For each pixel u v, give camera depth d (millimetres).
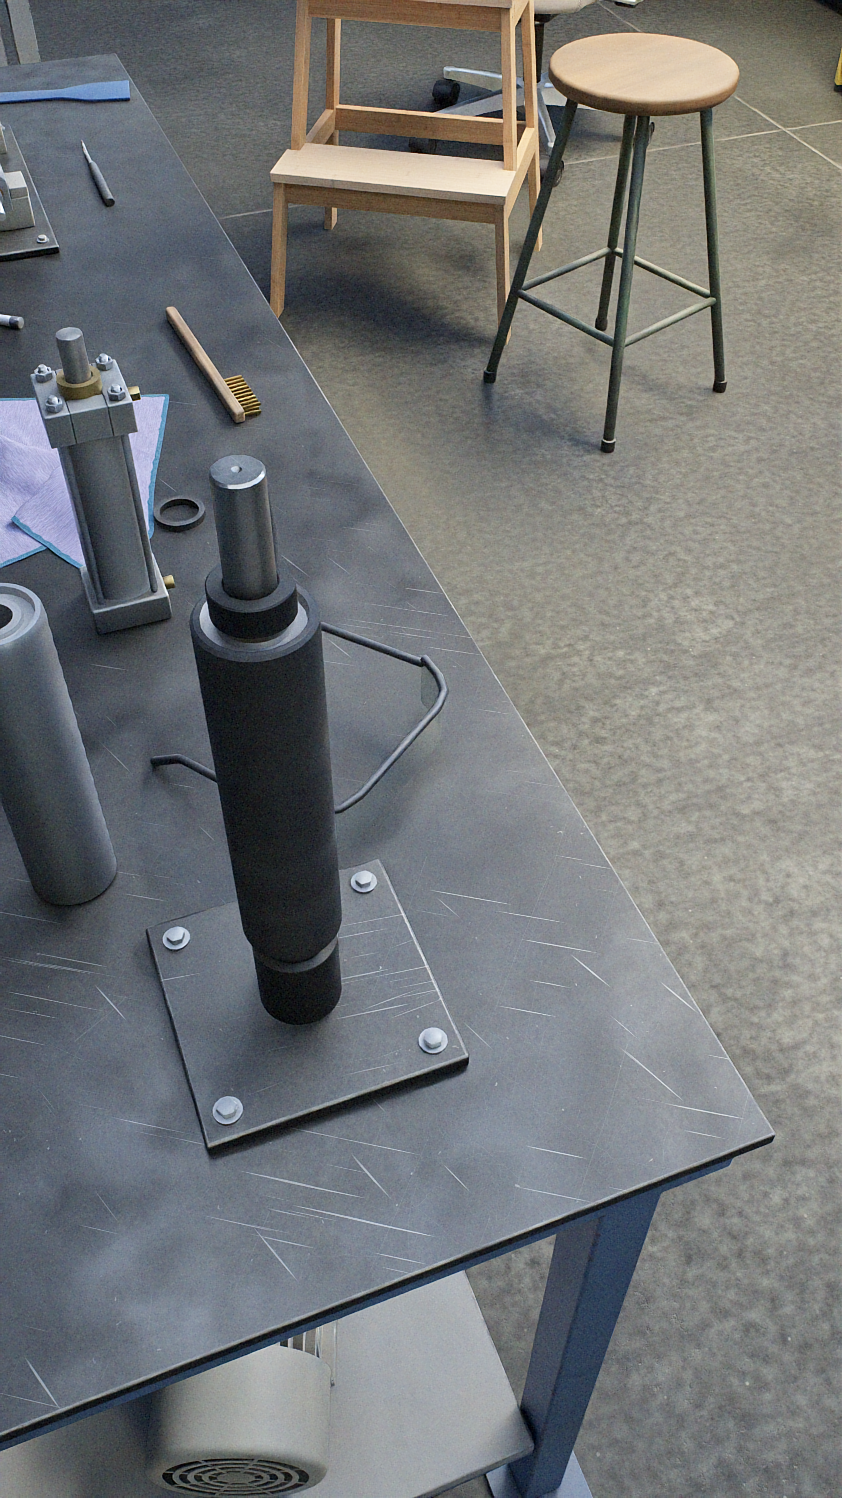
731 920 1687
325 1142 622
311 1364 989
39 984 683
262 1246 586
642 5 4288
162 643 872
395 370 2648
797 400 2577
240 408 1056
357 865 728
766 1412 1272
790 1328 1328
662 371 2652
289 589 462
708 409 2552
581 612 2118
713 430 2499
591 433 2489
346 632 824
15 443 1015
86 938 704
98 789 780
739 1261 1376
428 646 872
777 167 3373
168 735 812
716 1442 1253
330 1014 660
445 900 723
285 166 2599
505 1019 670
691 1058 655
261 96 3699
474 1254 587
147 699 834
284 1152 618
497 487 2362
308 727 499
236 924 699
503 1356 1307
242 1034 651
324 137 2835
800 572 2195
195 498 979
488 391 2594
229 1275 577
